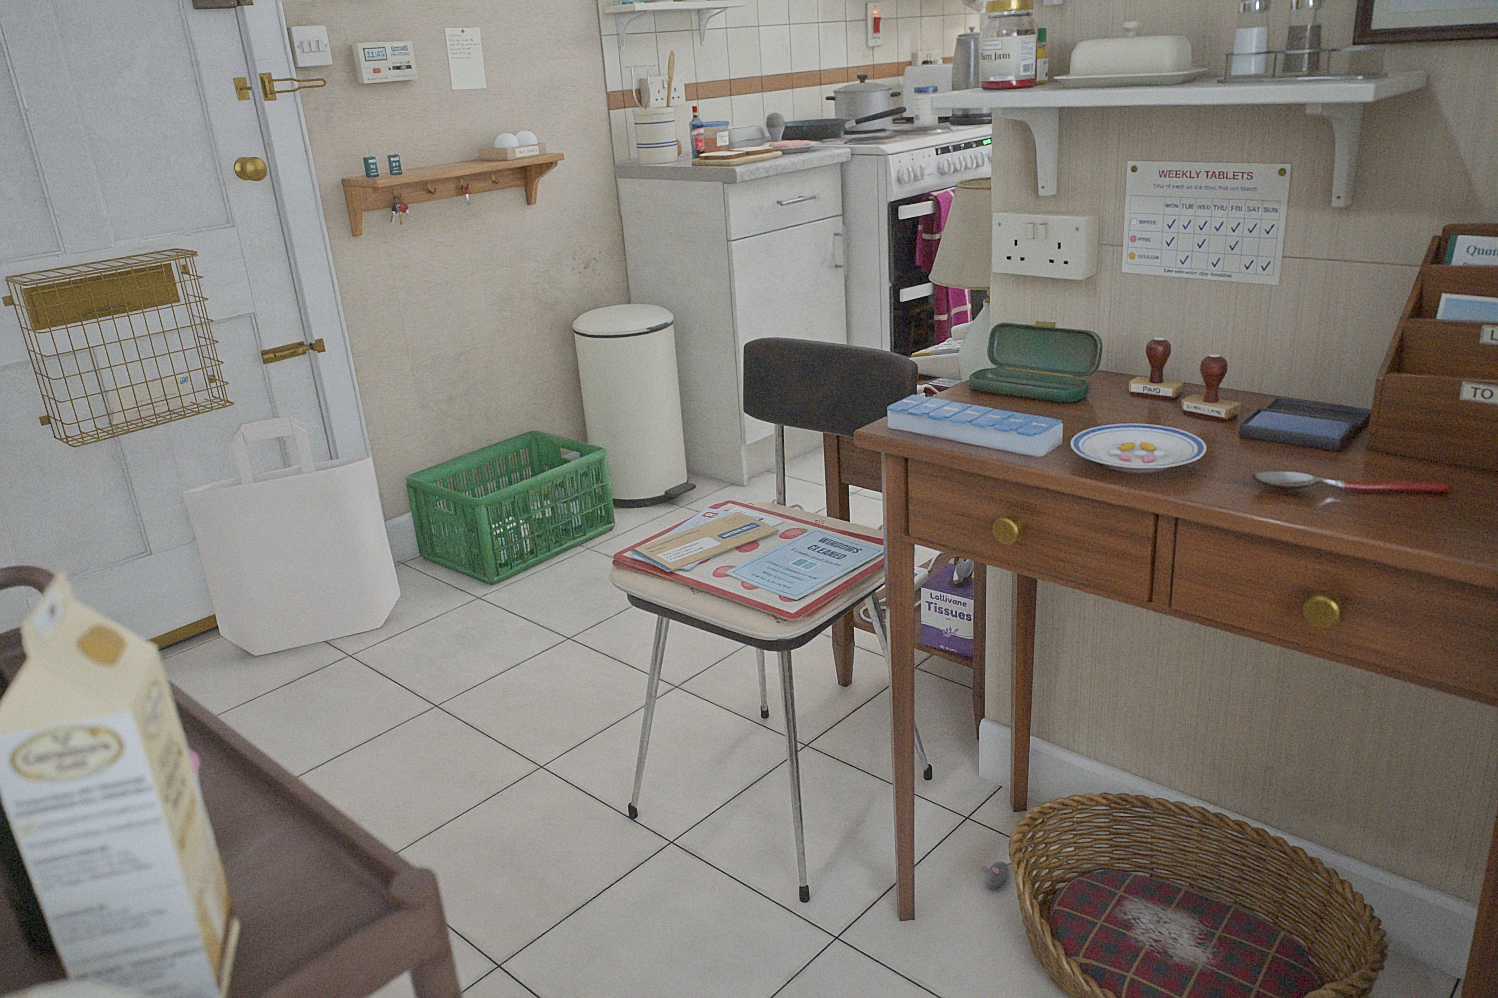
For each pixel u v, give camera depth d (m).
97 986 0.474
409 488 3.009
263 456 2.793
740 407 3.346
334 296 2.807
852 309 3.606
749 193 3.171
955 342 2.317
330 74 2.705
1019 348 1.586
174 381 2.498
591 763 2.157
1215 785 1.734
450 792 2.100
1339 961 1.518
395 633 2.704
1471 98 1.242
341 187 2.782
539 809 2.035
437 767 2.178
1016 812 1.940
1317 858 1.558
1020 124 1.608
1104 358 1.635
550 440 3.258
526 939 1.738
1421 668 1.080
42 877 0.623
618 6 3.185
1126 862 1.737
